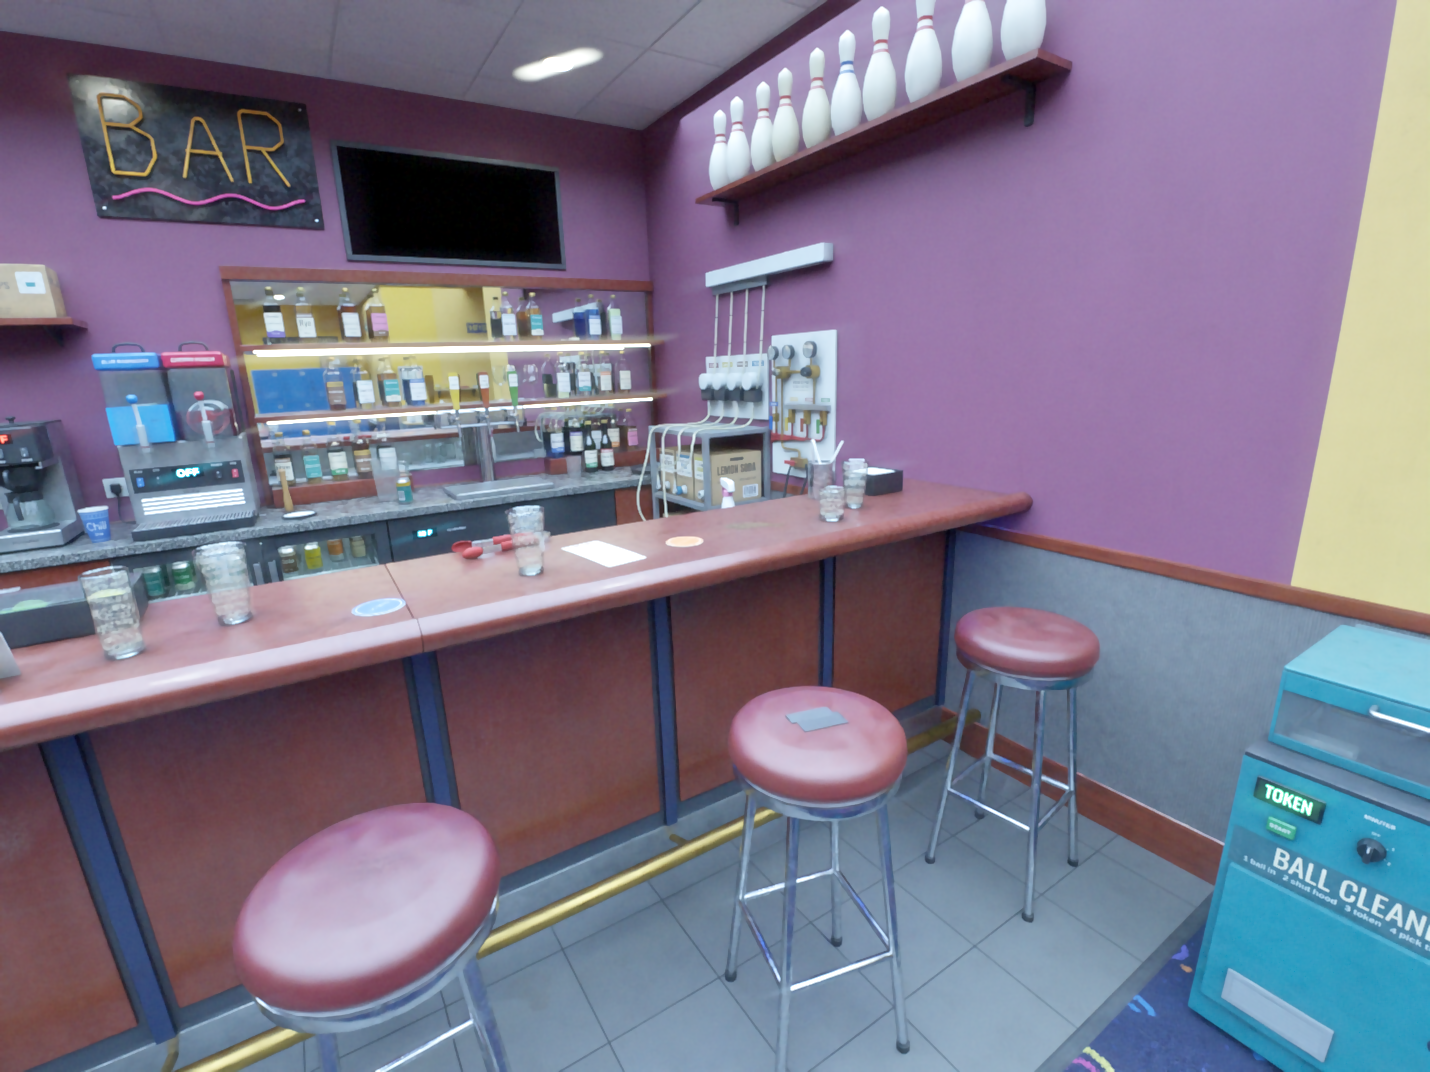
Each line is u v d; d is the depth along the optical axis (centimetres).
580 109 352.8
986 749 207.9
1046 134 191.3
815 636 214.4
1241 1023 138.2
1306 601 156.9
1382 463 141.8
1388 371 138.5
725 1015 153.7
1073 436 200.0
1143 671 193.5
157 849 126.9
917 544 232.9
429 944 85.9
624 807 186.6
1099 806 211.3
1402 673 122.8
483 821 163.8
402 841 101.7
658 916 183.1
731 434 315.5
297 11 244.0
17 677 103.7
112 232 271.5
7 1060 119.8
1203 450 171.1
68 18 238.0
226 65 280.1
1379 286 137.4
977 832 211.3
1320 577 154.4
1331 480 149.8
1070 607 209.8
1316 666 127.2
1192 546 177.0
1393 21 128.4
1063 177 189.4
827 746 123.9
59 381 271.9
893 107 227.2
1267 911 129.4
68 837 118.8
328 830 105.8
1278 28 143.6
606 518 357.5
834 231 269.4
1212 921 140.3
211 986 137.0
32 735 91.3
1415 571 139.9
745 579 193.7
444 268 343.5
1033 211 198.6
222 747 129.7
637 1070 141.8
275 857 139.1
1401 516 140.5
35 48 247.9
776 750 124.1
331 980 80.4
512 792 166.6
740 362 337.3
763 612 200.1
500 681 158.9
